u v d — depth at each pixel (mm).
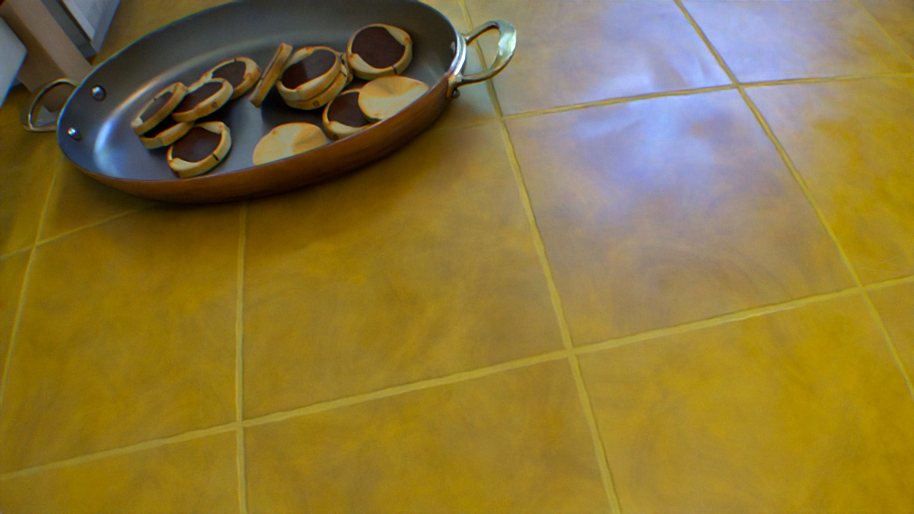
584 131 368
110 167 385
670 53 402
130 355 314
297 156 313
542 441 280
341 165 338
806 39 410
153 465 284
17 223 373
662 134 364
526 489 271
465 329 308
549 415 286
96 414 299
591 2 437
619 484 269
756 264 317
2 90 334
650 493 266
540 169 354
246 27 422
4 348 324
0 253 362
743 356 293
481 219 340
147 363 311
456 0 447
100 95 392
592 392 289
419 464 278
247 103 403
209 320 321
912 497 255
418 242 335
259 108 399
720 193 340
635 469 272
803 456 269
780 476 265
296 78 375
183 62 426
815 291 308
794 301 306
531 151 362
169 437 291
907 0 440
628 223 333
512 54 333
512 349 302
